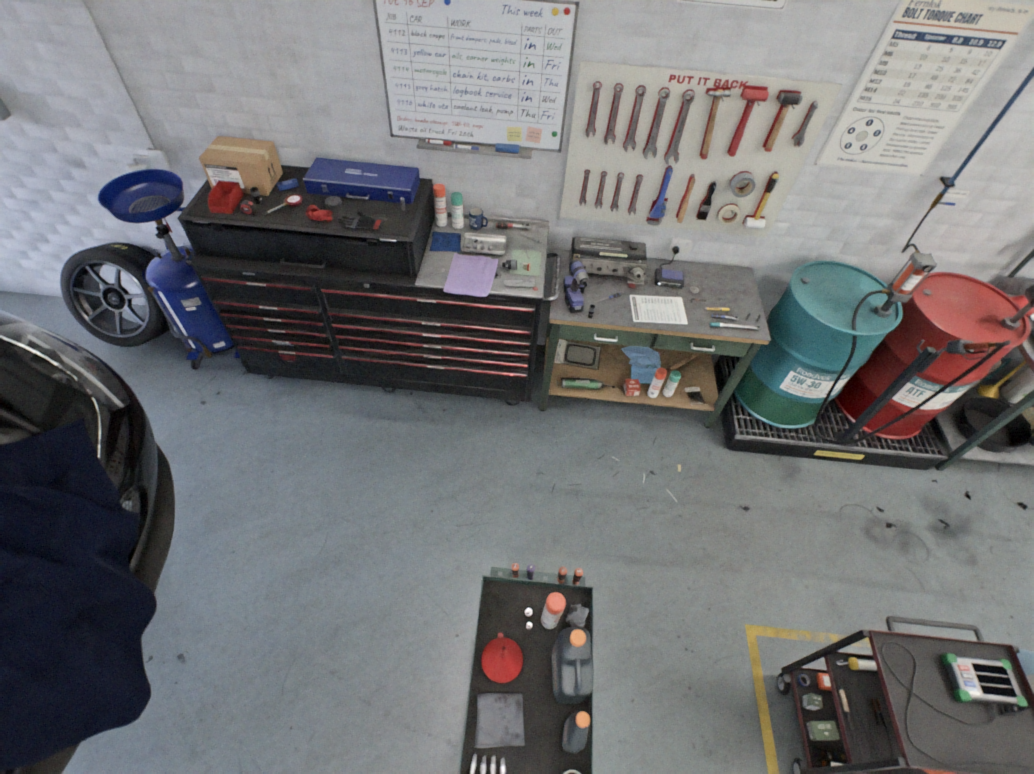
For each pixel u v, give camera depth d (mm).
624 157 2852
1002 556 3238
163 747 2491
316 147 2999
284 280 2914
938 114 2573
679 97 2595
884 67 2441
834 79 2503
